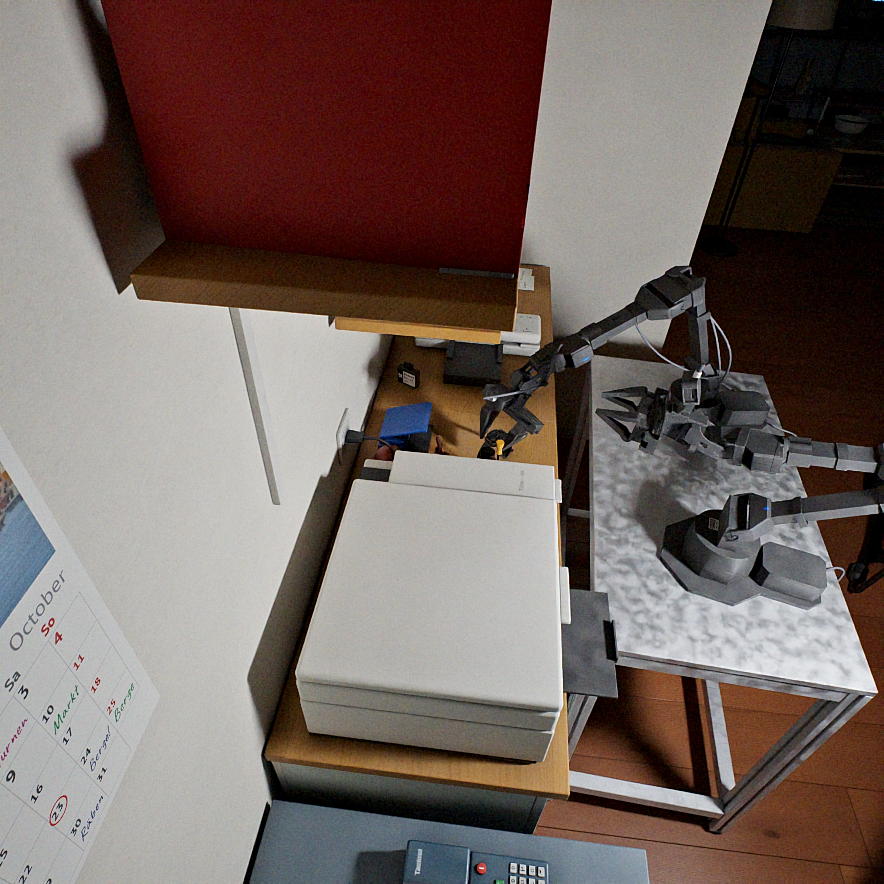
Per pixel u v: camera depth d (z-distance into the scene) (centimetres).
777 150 395.6
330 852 92.8
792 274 395.7
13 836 39.9
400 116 40.5
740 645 110.1
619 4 166.4
